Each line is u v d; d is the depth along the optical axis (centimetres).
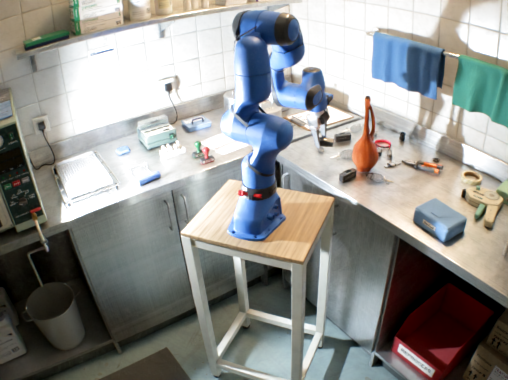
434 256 132.4
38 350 189.6
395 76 189.4
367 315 180.5
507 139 157.6
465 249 130.3
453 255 128.4
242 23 124.2
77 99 199.3
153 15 196.4
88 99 202.8
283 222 150.0
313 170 179.9
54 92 190.3
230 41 235.9
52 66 184.2
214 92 244.8
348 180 171.7
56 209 163.0
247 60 120.2
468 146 174.9
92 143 212.0
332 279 195.4
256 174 139.8
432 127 191.6
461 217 135.6
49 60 181.8
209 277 217.3
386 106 212.5
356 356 200.5
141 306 199.1
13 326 182.1
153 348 210.1
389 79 192.9
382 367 192.8
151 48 211.0
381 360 192.7
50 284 196.6
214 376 193.7
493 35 145.6
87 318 211.1
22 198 141.6
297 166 184.3
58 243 223.1
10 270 210.1
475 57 157.3
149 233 184.8
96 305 204.4
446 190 161.6
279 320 207.7
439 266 187.9
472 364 158.9
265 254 136.7
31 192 143.7
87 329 204.3
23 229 147.0
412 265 168.2
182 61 224.8
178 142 199.8
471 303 185.1
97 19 172.6
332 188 168.5
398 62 183.4
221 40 232.4
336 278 192.3
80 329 194.6
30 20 167.3
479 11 146.4
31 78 180.1
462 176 167.0
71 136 205.5
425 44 168.4
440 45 170.4
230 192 168.6
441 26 165.8
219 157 194.1
